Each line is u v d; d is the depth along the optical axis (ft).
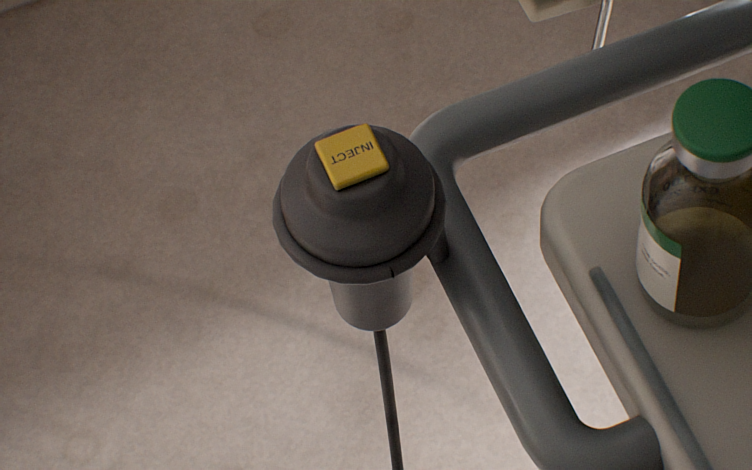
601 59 2.868
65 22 6.958
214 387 6.197
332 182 2.495
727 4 2.910
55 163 6.657
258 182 6.576
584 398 6.111
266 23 6.909
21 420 6.175
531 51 6.788
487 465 6.014
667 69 2.880
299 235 2.547
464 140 2.826
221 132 6.686
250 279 6.389
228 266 6.418
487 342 2.656
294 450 6.073
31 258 6.473
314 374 6.202
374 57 6.810
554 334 6.229
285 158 6.619
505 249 6.395
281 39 6.870
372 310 2.720
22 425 6.166
